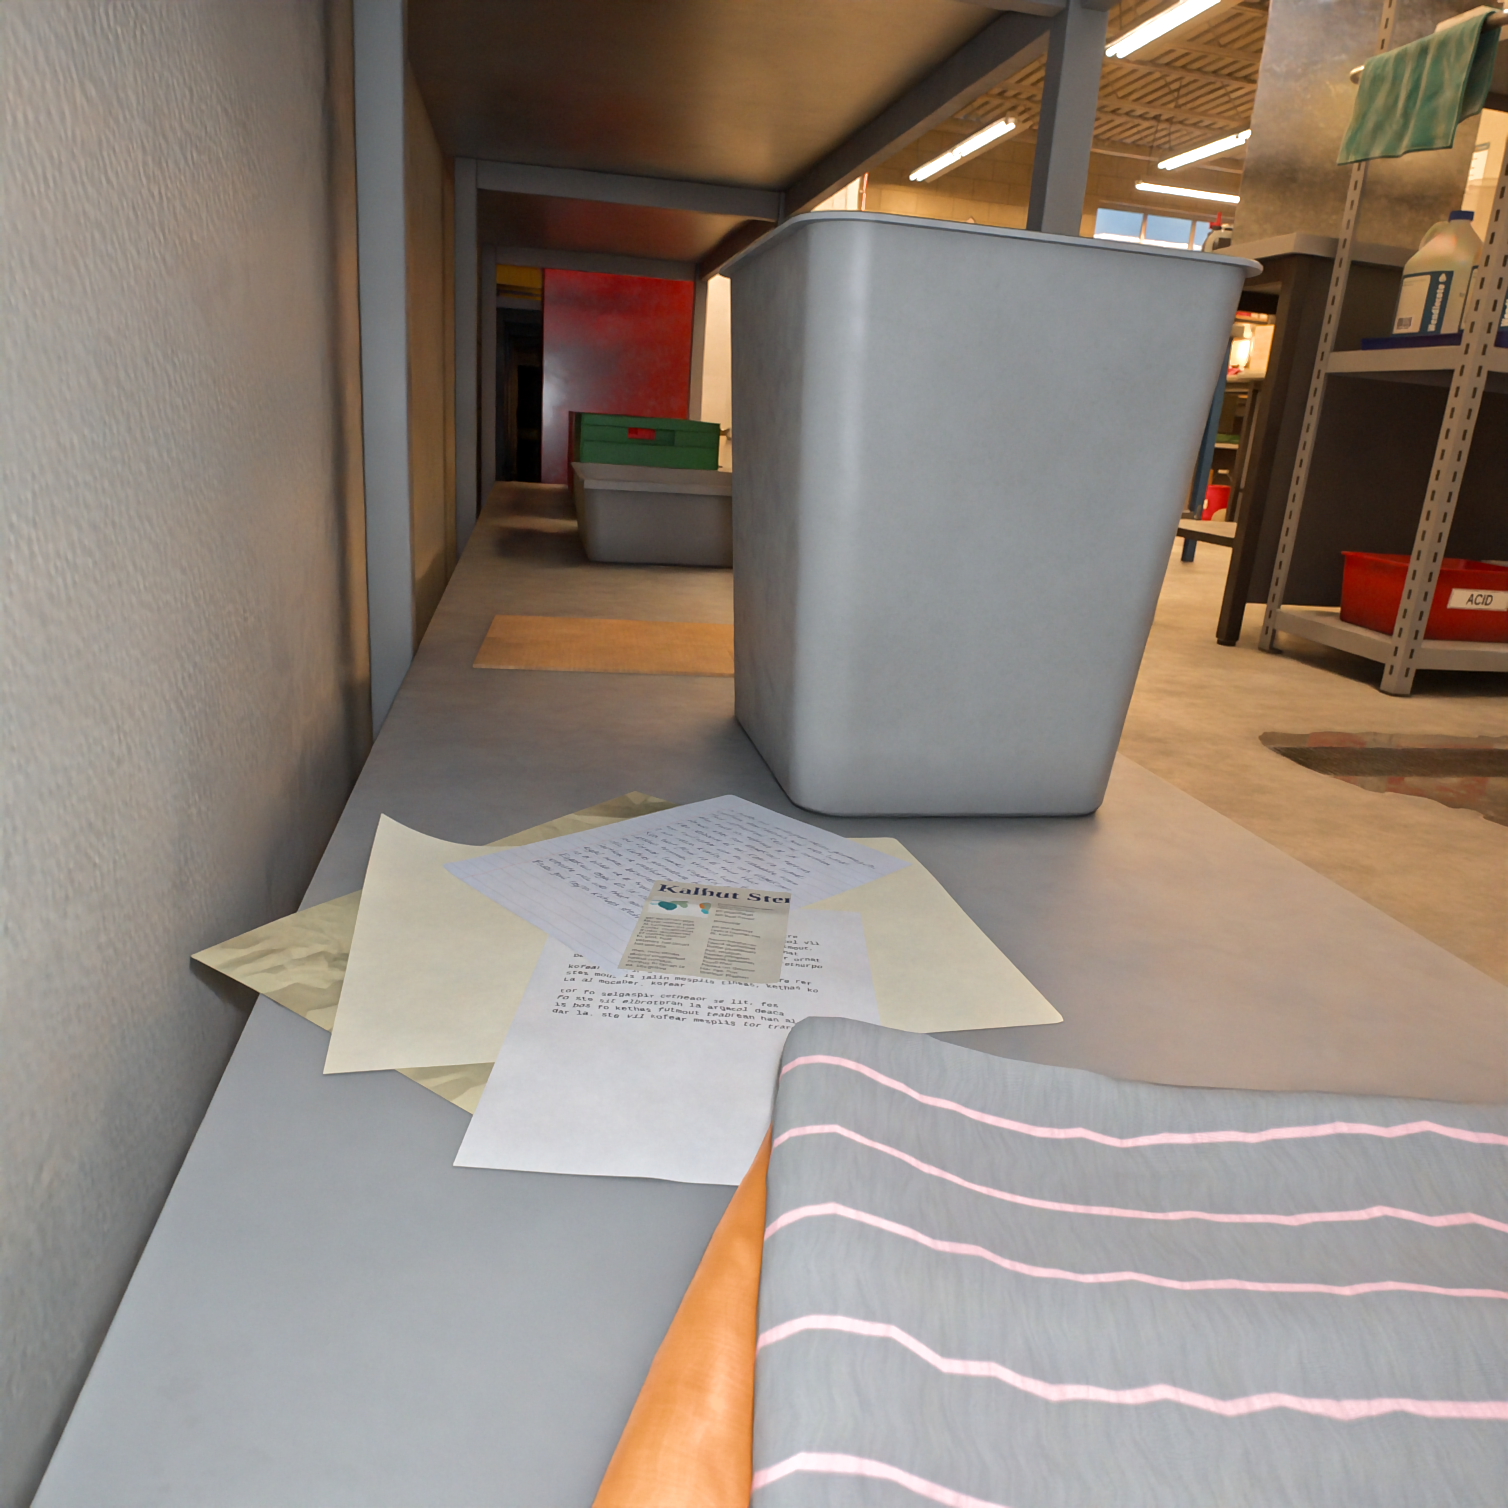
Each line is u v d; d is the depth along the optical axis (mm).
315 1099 377
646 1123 375
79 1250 413
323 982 450
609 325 3356
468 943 491
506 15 1235
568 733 819
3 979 353
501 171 2008
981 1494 229
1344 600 2394
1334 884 634
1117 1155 348
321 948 478
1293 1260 300
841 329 576
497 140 1844
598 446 2330
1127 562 652
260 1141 353
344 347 988
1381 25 2175
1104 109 10571
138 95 461
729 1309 275
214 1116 363
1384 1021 481
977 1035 448
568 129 1739
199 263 553
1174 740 1709
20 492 362
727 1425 244
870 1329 255
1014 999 478
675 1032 430
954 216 11570
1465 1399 258
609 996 454
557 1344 285
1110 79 9674
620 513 1694
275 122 708
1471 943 1049
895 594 632
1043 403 607
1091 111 994
